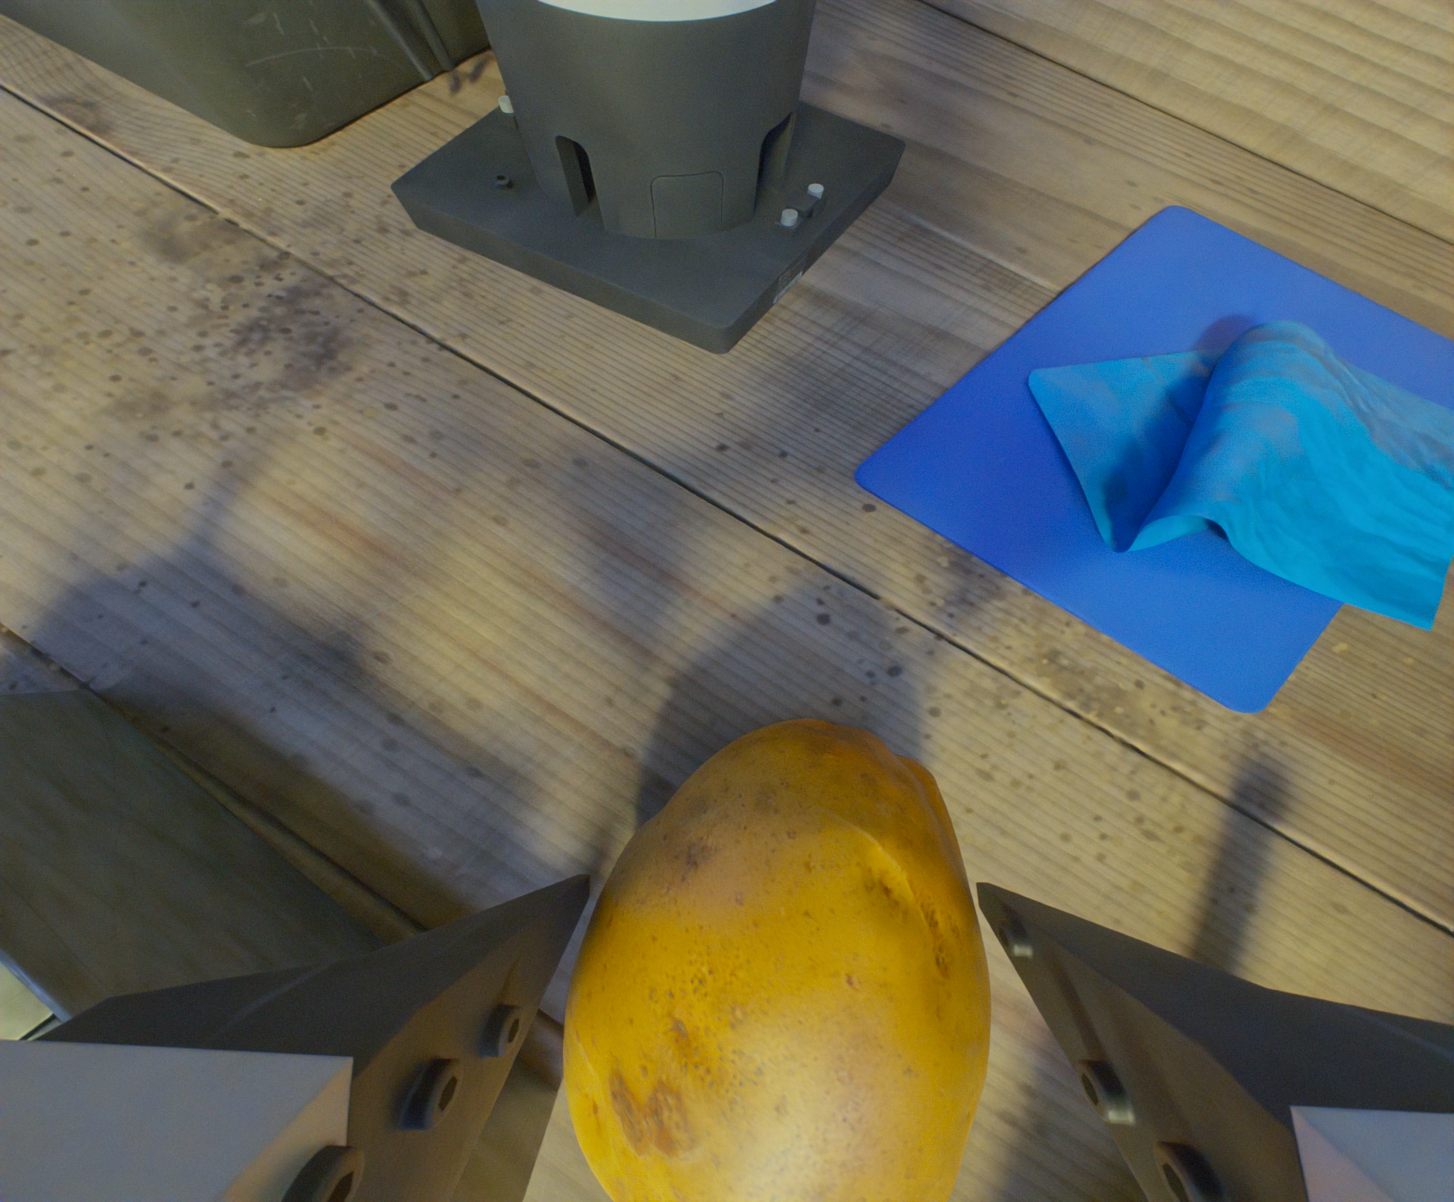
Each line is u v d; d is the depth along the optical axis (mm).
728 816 88
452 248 183
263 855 126
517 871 132
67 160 184
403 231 184
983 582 160
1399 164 200
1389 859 145
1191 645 156
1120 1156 123
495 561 153
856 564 159
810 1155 61
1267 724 153
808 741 101
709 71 123
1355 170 207
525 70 129
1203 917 138
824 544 161
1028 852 140
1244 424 143
